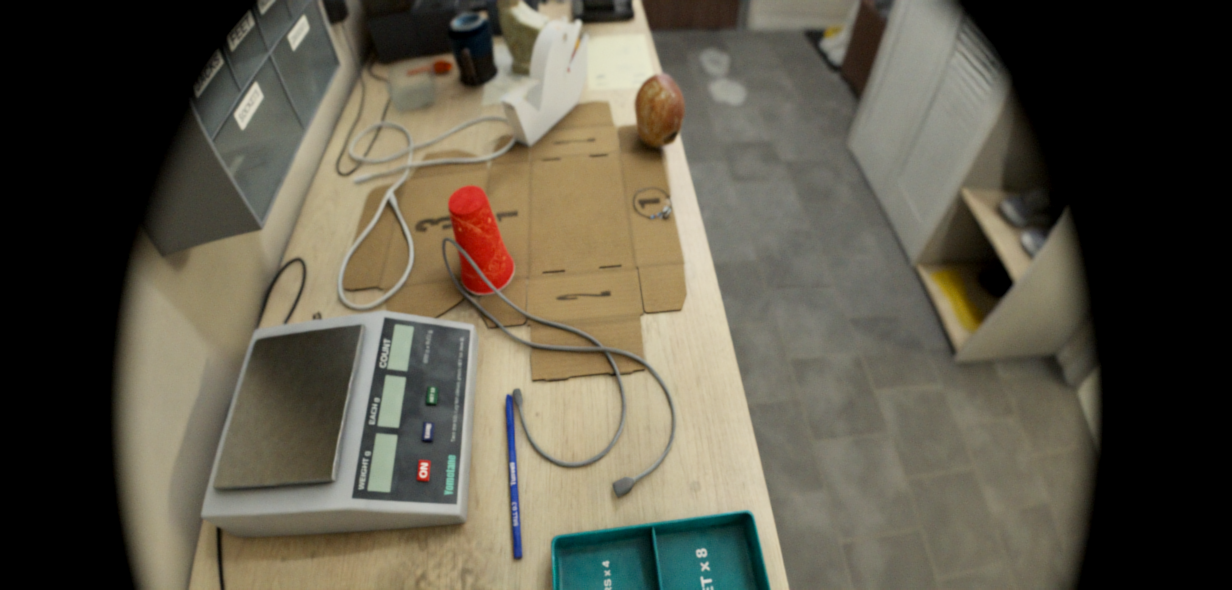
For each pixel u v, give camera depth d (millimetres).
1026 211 1363
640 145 755
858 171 2137
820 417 1535
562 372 554
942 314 1680
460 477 467
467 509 483
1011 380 1583
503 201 699
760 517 471
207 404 513
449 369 517
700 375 551
